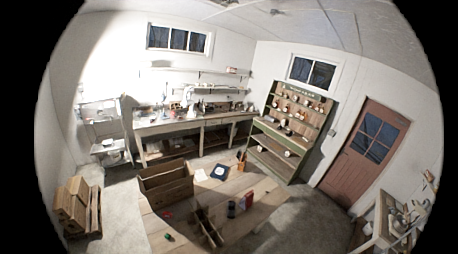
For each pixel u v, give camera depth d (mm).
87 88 1305
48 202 549
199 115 2371
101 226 1043
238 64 2928
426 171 778
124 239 1072
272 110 2979
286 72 2518
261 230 1636
